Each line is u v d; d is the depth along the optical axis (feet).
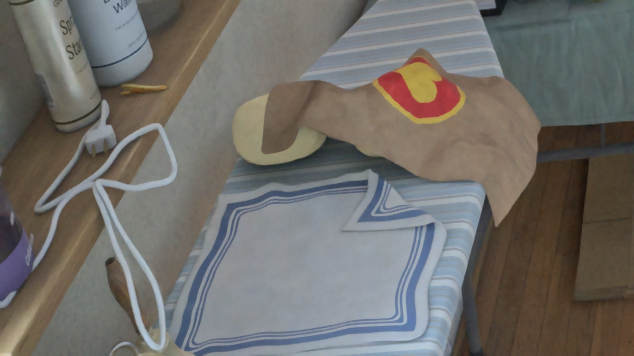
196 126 6.017
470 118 5.679
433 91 5.660
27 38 4.392
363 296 5.014
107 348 5.150
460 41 6.404
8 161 4.521
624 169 10.559
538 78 7.557
